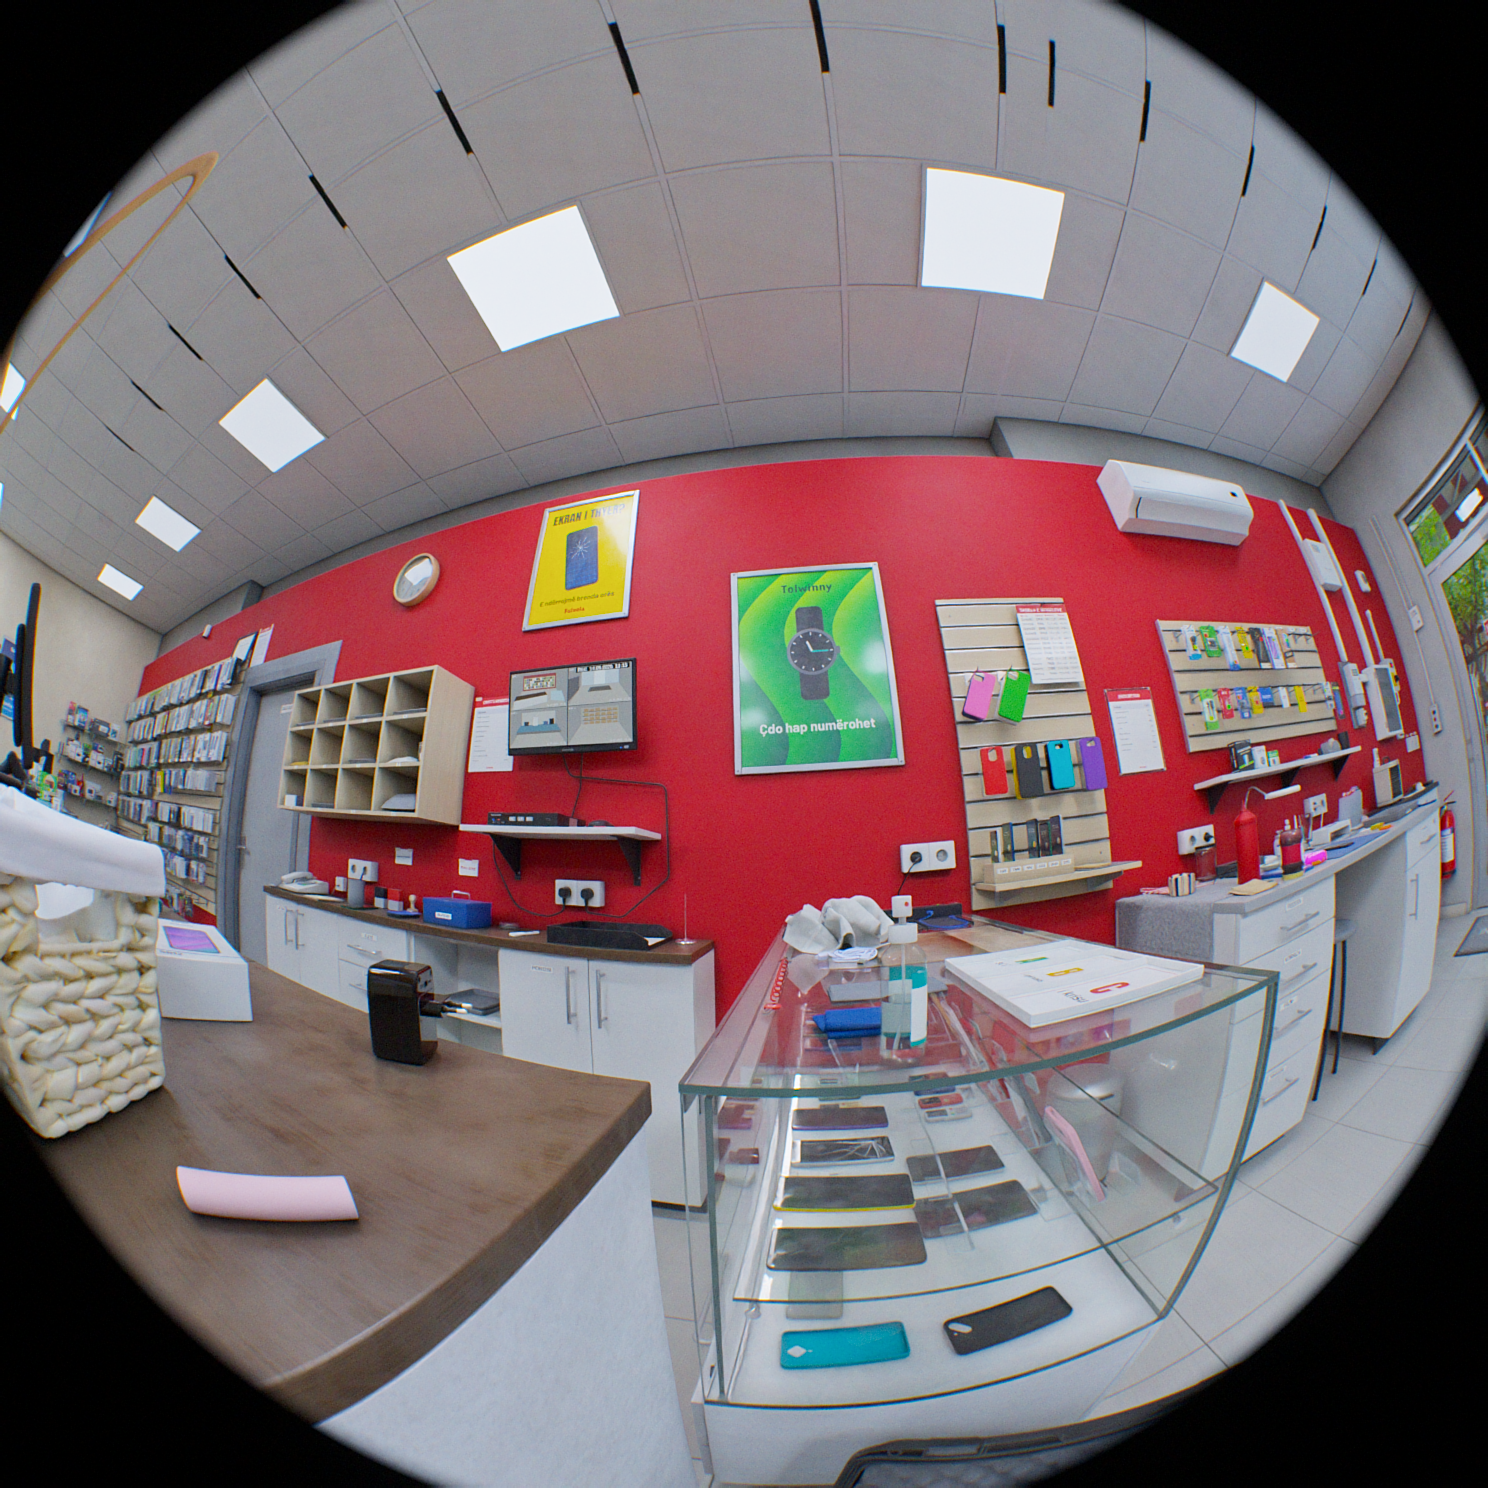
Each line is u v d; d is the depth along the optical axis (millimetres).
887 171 964
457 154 748
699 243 1325
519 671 1748
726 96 706
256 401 1460
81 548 1538
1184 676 1438
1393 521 916
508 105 608
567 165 924
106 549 1762
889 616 1720
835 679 1680
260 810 2133
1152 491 1475
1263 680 1348
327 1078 205
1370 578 1262
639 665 1821
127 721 2742
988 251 1207
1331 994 607
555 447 2356
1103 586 1613
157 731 2425
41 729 1462
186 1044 147
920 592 1727
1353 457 1125
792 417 2240
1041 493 1769
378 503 2518
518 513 2172
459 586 2106
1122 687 1499
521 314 1538
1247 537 1536
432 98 460
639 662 1824
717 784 1652
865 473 1915
